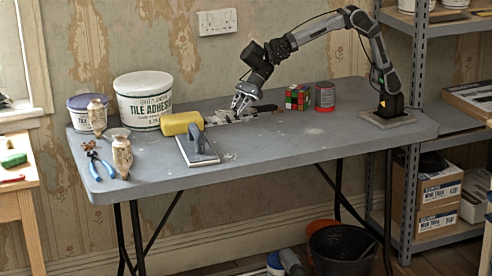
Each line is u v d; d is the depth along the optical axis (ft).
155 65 8.802
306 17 9.290
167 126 7.988
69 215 9.162
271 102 8.931
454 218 10.118
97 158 7.519
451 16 8.893
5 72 8.494
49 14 8.094
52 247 9.249
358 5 9.497
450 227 10.161
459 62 10.474
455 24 8.716
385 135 7.922
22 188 7.157
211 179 7.287
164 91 8.138
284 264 9.012
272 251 10.483
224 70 9.164
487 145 11.318
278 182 10.132
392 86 8.041
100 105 7.883
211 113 8.659
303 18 9.280
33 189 8.846
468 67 10.571
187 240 9.892
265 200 10.171
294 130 8.120
